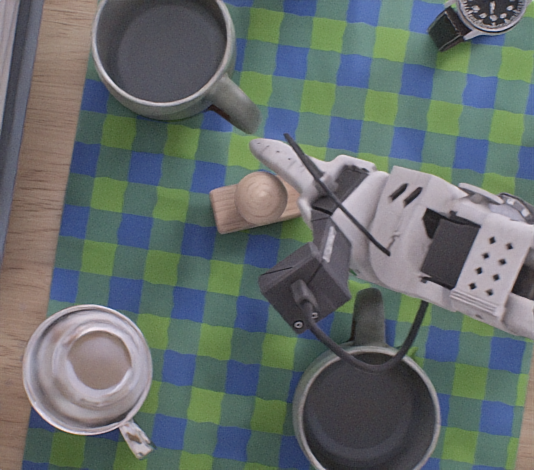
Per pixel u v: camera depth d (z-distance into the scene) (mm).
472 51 860
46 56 861
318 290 708
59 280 855
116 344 849
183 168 858
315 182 756
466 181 857
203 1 830
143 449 789
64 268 855
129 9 841
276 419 852
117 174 857
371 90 859
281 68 860
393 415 846
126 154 858
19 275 856
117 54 853
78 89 861
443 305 686
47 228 857
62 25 862
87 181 857
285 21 861
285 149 786
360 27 861
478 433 851
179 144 858
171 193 857
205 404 852
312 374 773
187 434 852
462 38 854
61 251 856
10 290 856
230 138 858
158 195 857
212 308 854
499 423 852
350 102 859
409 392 845
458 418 852
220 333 854
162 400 852
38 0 807
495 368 853
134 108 794
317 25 861
